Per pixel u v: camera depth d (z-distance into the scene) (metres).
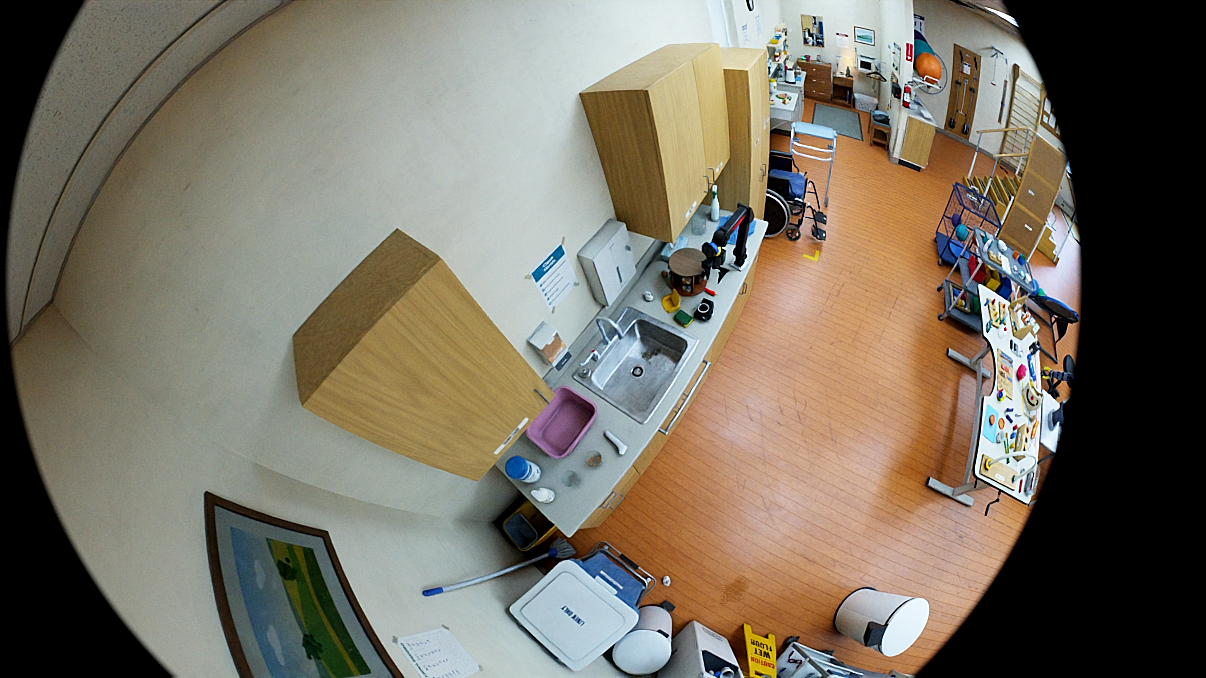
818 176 3.010
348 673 0.241
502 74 0.906
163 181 0.347
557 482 1.333
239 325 0.600
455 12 0.709
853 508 1.052
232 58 0.370
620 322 1.815
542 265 1.355
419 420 0.749
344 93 0.620
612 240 1.481
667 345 1.763
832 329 1.930
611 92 1.045
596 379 1.703
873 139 2.808
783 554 1.129
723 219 2.019
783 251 2.614
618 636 0.719
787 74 3.095
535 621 0.852
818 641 0.514
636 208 1.454
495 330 0.834
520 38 0.887
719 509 1.548
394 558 0.861
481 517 1.783
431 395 0.752
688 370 1.466
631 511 1.777
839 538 0.977
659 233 1.466
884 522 0.827
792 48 4.008
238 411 0.627
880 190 2.420
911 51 1.271
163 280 0.403
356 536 0.818
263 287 0.634
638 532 1.657
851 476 1.203
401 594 0.689
